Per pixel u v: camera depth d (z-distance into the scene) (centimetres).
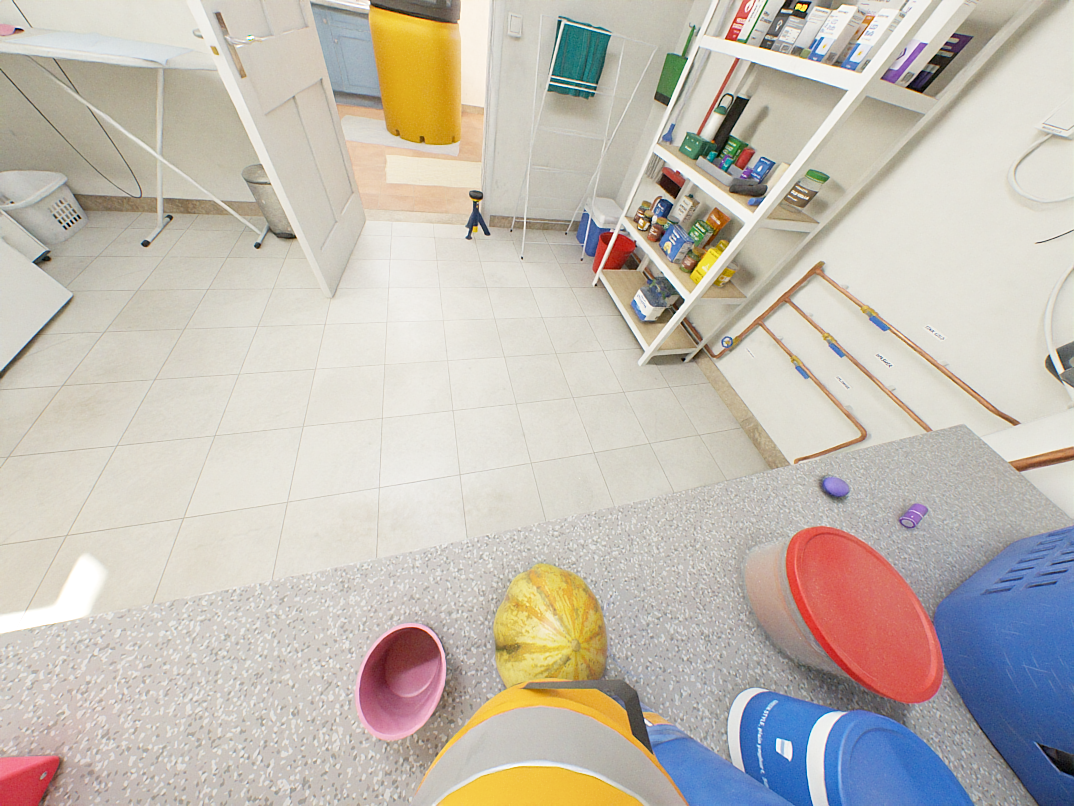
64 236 162.6
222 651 21.7
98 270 154.8
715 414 165.3
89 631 21.1
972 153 84.3
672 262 154.2
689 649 26.5
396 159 303.8
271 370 136.6
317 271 154.9
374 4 267.6
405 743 20.6
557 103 191.6
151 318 142.5
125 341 132.9
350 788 19.0
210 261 172.4
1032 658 23.3
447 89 315.4
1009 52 76.5
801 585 24.3
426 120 326.4
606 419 151.1
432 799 5.4
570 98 190.8
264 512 103.0
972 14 81.2
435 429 132.6
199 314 148.6
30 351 122.5
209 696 20.3
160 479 103.4
